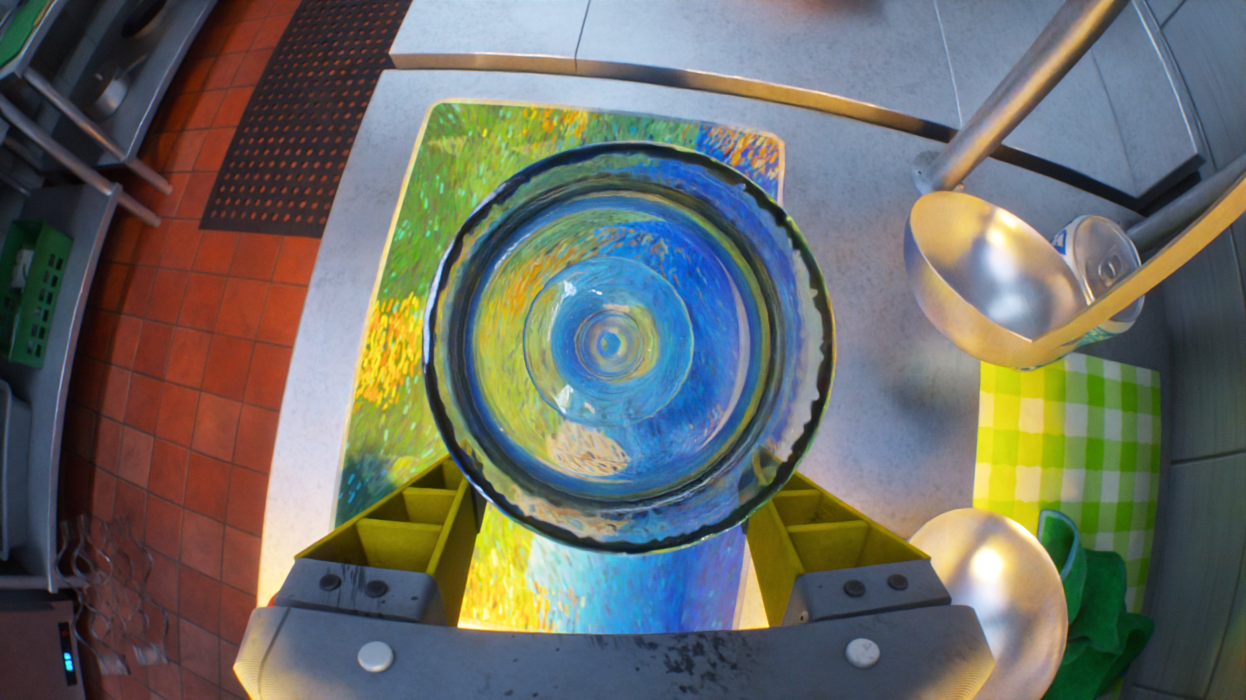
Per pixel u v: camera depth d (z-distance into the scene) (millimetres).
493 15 404
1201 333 303
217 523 1188
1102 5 159
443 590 109
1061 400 331
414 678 72
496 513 319
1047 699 274
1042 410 330
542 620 304
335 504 319
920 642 78
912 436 329
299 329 348
